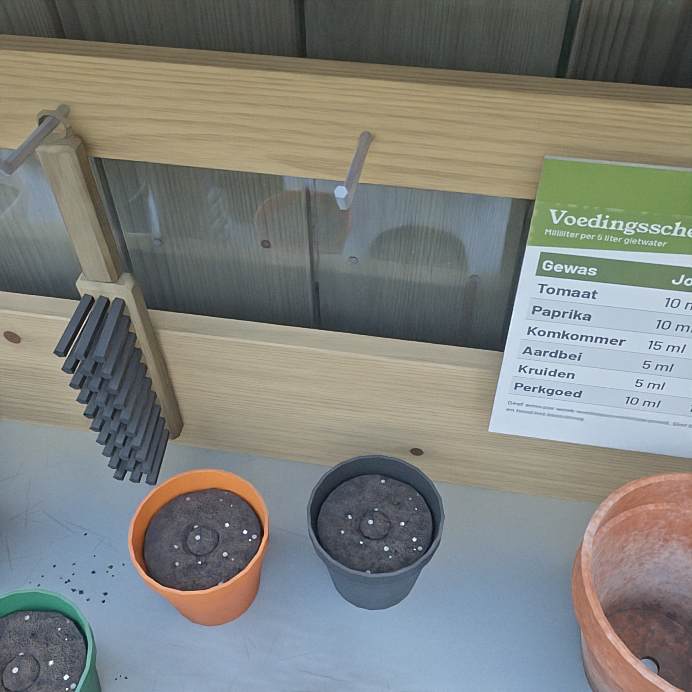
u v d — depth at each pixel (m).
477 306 0.589
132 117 0.409
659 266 0.393
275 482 0.620
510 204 0.516
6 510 0.605
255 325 0.541
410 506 0.529
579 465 0.570
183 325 0.542
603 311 0.421
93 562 0.576
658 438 0.490
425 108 0.376
